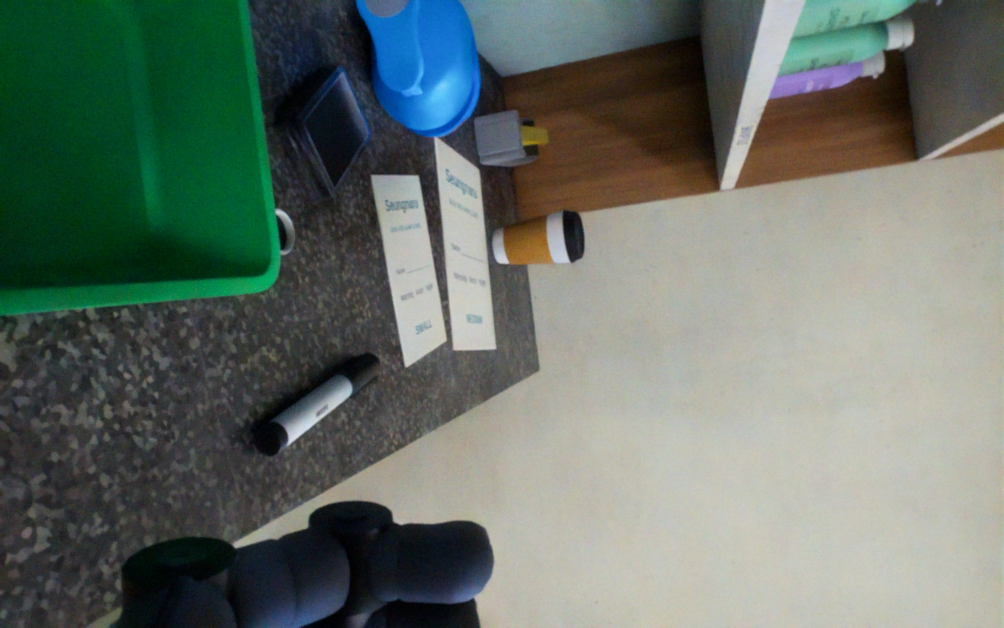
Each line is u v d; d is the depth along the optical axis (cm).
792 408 95.6
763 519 97.2
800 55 65.0
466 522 9.6
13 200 25.0
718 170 90.3
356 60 55.0
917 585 91.7
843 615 94.6
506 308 89.0
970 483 89.5
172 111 31.4
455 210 73.5
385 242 55.9
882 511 92.7
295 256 43.4
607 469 103.5
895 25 63.7
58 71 27.5
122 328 29.7
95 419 27.8
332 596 8.7
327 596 8.7
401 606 9.9
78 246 27.5
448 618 9.8
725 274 97.6
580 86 97.9
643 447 101.8
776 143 90.6
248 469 36.6
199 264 31.4
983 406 88.8
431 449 111.8
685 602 100.8
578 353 104.2
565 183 99.1
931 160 89.6
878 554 93.0
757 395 96.9
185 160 31.4
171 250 31.8
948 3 70.3
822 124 88.9
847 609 94.4
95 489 27.4
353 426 47.9
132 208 30.5
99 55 29.6
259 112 31.0
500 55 92.3
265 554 8.4
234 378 36.4
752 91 44.3
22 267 25.1
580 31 87.1
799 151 89.9
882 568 92.9
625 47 94.8
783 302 95.5
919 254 90.4
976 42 65.0
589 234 103.1
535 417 106.5
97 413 27.9
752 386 97.1
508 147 83.4
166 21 31.2
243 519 35.8
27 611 24.1
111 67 30.2
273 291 40.7
